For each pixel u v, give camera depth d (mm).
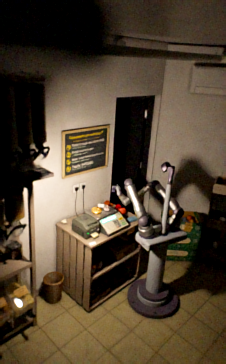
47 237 3135
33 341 2784
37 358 2642
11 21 249
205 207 4234
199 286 3585
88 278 2959
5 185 2248
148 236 2914
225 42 2965
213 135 3875
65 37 288
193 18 1378
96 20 306
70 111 2865
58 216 3155
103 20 311
